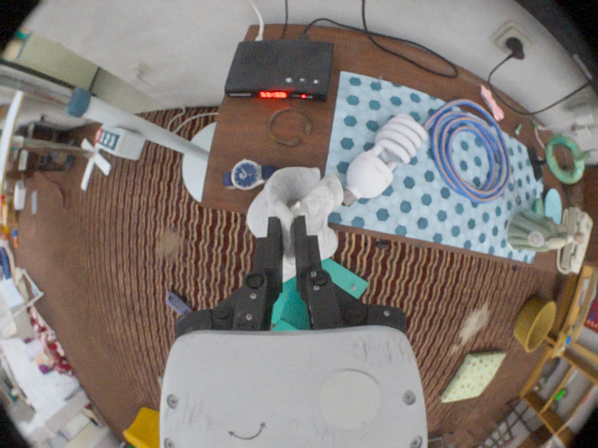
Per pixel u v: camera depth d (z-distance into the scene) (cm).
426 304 85.6
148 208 91.4
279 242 11.6
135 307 99.0
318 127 32.3
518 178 29.1
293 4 26.0
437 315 85.7
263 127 33.0
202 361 6.1
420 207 32.0
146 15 22.5
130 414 122.1
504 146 27.9
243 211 34.6
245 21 31.5
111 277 98.9
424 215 32.1
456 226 31.7
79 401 116.5
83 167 93.9
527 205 29.4
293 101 32.1
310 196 14.4
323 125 32.2
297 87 28.4
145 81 55.0
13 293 76.7
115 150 30.0
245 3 25.6
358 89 30.7
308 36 28.2
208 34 35.2
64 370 118.7
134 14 20.6
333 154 32.3
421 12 20.2
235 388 5.4
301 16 29.5
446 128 29.0
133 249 94.7
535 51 11.3
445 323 85.8
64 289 109.1
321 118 32.1
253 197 34.3
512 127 28.1
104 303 102.5
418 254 83.8
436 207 31.8
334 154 32.3
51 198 101.2
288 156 33.2
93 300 103.9
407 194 32.0
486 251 31.5
